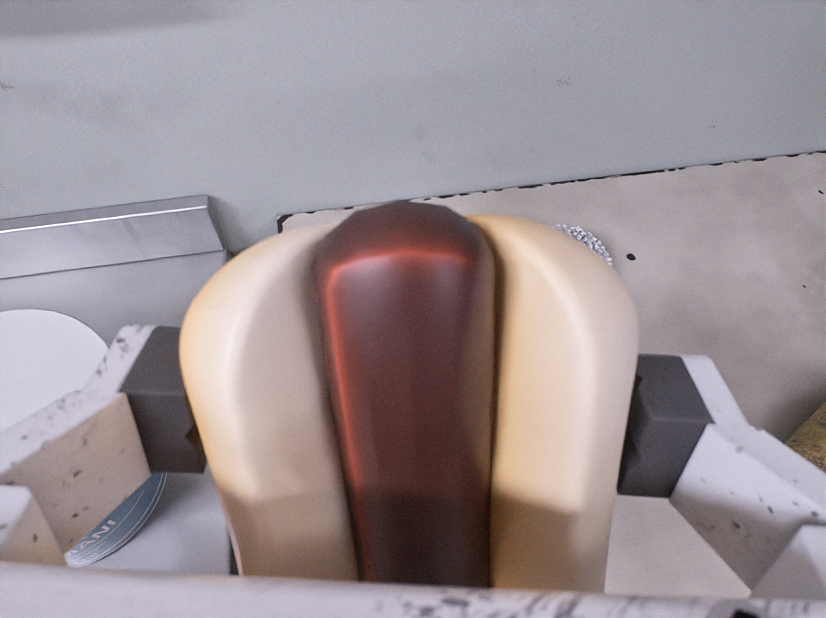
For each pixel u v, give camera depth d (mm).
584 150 442
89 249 424
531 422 78
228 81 344
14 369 294
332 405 80
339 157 408
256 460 74
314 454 82
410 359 68
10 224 398
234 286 70
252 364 69
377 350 68
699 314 402
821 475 78
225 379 68
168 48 320
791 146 477
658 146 451
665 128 436
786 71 407
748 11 360
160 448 91
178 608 52
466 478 82
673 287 413
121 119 353
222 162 395
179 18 307
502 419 83
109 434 84
